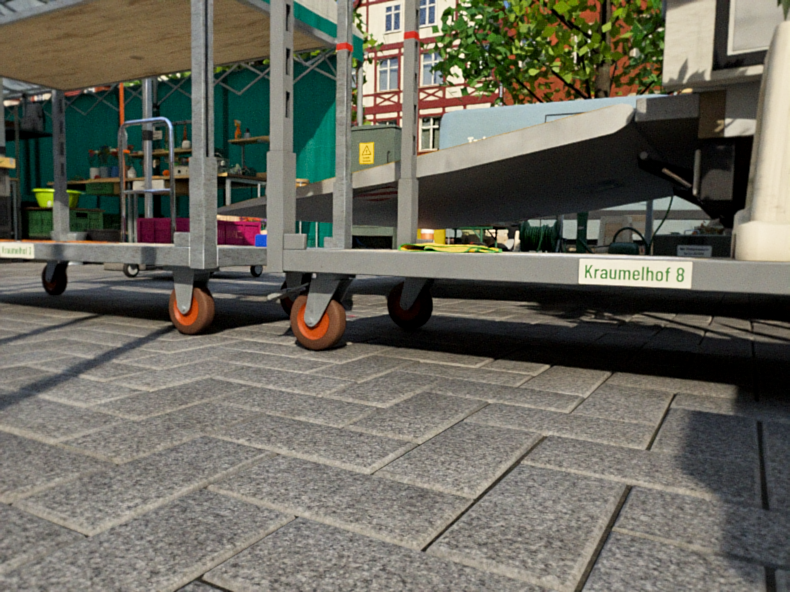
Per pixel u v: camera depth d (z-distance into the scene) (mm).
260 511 506
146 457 625
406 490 557
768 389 990
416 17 1635
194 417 770
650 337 1559
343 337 1451
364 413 810
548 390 962
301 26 1609
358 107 6665
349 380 995
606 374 1092
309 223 6956
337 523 492
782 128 866
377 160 6040
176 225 3421
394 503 528
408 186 1641
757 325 1845
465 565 426
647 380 1040
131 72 2077
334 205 1761
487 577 411
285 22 1172
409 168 1641
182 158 7377
